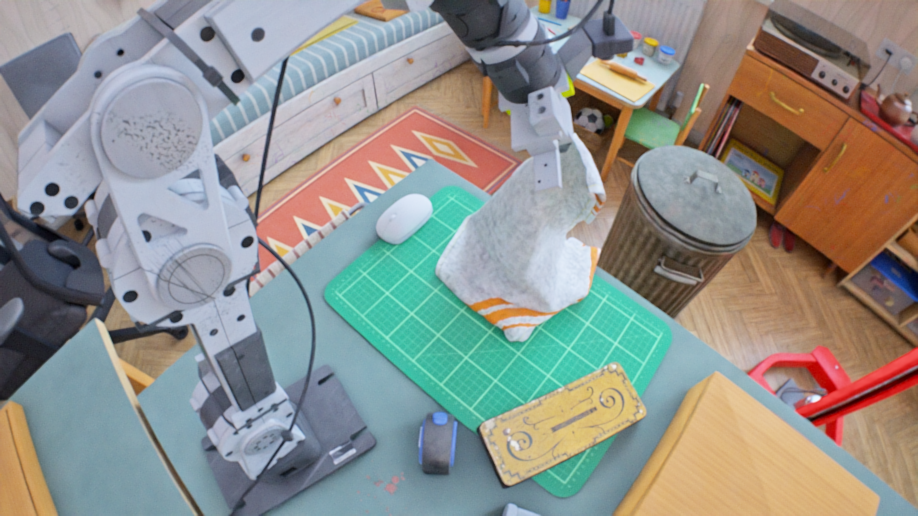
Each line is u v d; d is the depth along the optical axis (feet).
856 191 3.724
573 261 2.008
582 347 1.799
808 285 4.813
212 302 0.709
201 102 0.461
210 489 1.421
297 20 0.495
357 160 6.102
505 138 6.405
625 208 3.651
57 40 3.634
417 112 6.776
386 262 2.063
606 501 1.421
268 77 5.136
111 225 0.526
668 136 5.238
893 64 3.327
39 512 1.169
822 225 4.334
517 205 1.554
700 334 4.463
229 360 0.816
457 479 1.494
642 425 1.592
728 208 3.116
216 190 0.560
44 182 0.363
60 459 1.400
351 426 1.578
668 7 5.044
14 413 1.421
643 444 1.545
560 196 1.586
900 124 3.017
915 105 3.078
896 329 4.290
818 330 4.401
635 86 4.759
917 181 3.032
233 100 0.496
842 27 3.611
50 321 2.777
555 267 1.795
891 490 1.255
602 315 1.888
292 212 5.529
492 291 1.864
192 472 1.454
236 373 0.860
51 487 1.315
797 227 4.657
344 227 2.204
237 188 0.674
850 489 1.119
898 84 3.420
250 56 0.479
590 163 1.325
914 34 2.925
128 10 4.678
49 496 1.281
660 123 5.405
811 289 4.775
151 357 4.276
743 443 1.292
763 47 3.706
